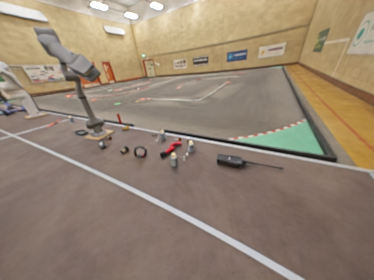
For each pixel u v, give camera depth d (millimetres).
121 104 5734
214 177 609
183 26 14372
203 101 4793
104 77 15277
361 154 1777
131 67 18011
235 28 12381
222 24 12711
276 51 11722
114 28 15440
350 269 345
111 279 362
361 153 1792
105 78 15380
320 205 467
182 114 3809
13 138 1290
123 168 735
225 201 503
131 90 9207
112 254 405
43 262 418
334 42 5460
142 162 763
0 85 1646
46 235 481
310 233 403
